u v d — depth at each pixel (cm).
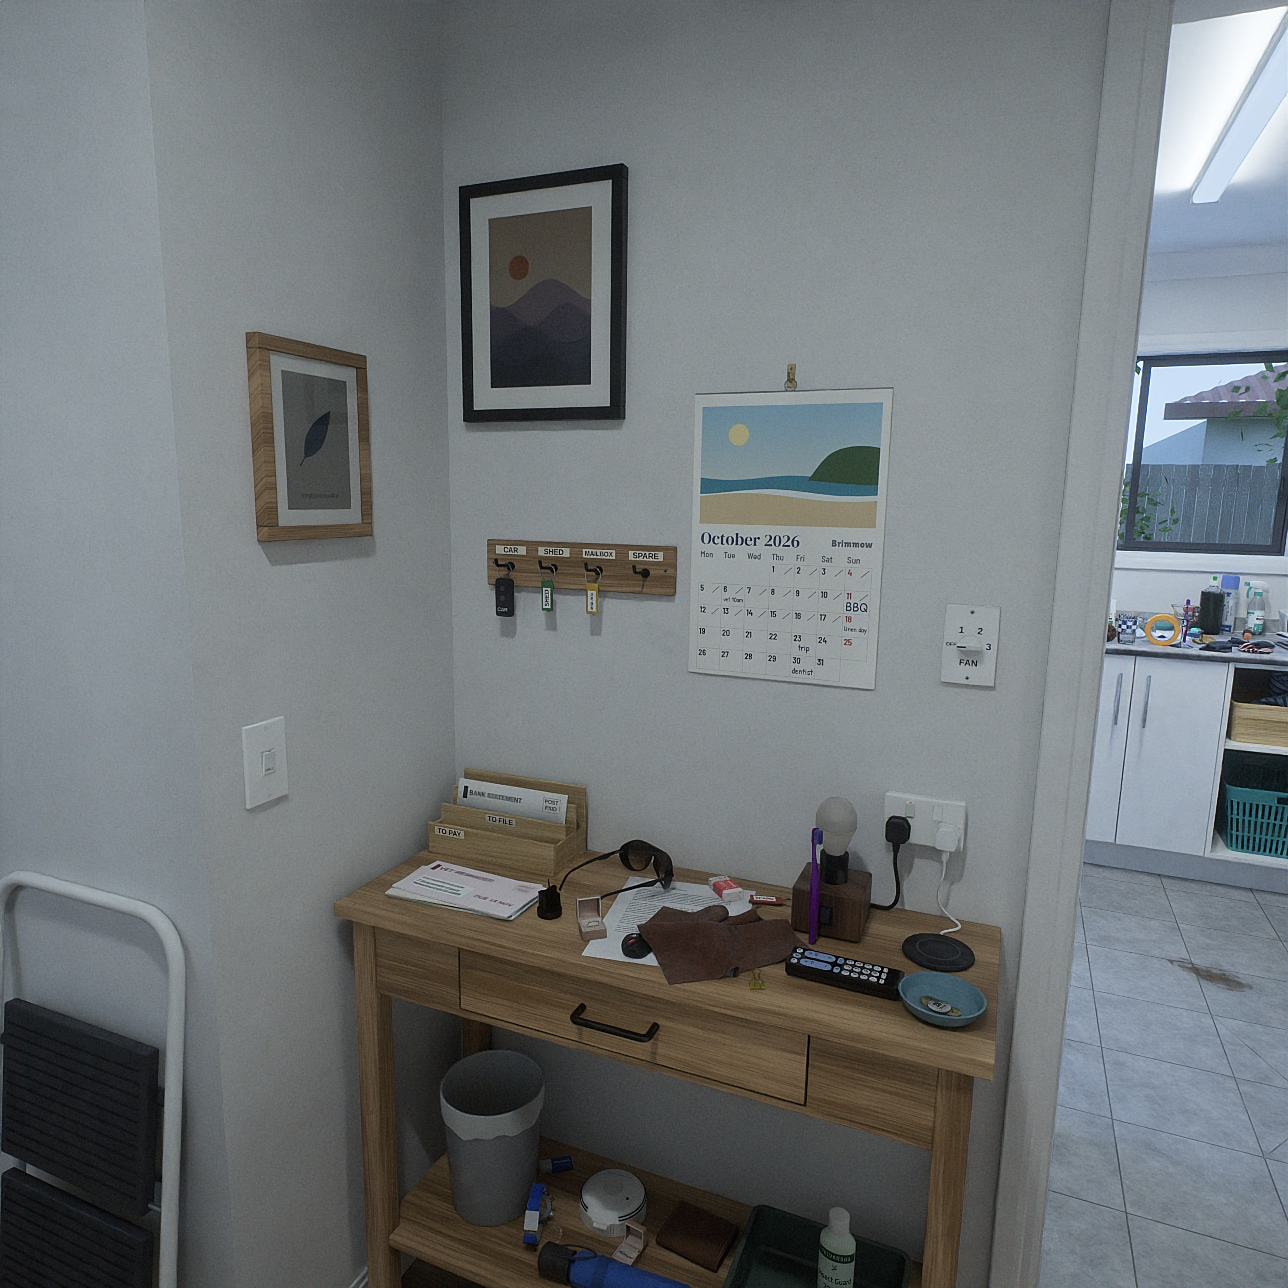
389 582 144.8
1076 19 111.1
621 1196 149.7
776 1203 153.7
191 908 117.9
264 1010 127.0
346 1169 146.8
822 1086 110.3
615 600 148.4
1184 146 250.6
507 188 142.5
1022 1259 136.6
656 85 132.9
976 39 115.7
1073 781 123.4
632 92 134.4
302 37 119.1
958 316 121.5
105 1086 122.6
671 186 134.3
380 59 133.2
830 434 130.1
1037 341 118.2
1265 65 199.3
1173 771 330.7
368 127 132.0
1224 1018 247.8
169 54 101.5
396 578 146.4
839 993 112.7
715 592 140.7
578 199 138.6
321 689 132.4
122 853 121.8
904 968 119.0
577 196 138.6
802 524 133.6
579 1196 154.8
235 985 121.7
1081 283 115.2
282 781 125.6
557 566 150.2
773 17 125.0
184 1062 123.3
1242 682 373.9
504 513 154.3
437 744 160.8
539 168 142.2
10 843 131.6
